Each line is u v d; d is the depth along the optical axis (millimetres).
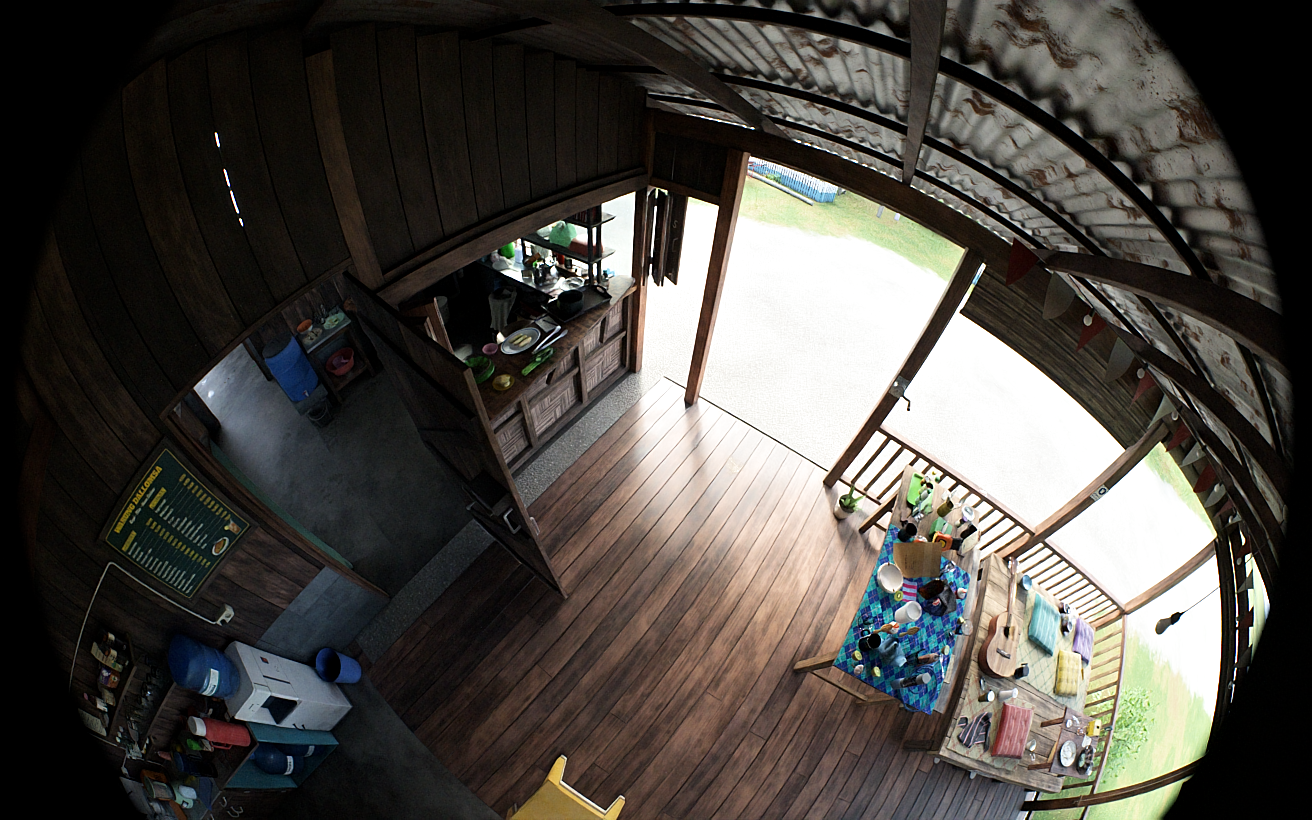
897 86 687
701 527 2787
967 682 1656
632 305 3133
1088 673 1423
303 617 1520
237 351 3663
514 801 1520
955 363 4376
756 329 4280
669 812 1566
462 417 971
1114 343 1014
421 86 928
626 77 1672
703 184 2130
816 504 2954
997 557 2217
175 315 557
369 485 2731
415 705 1799
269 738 916
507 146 1430
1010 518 2042
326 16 414
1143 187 223
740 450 3234
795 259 5548
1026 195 783
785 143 1657
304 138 686
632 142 2043
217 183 497
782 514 2886
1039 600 1895
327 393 3094
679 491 2960
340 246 1049
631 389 3568
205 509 854
